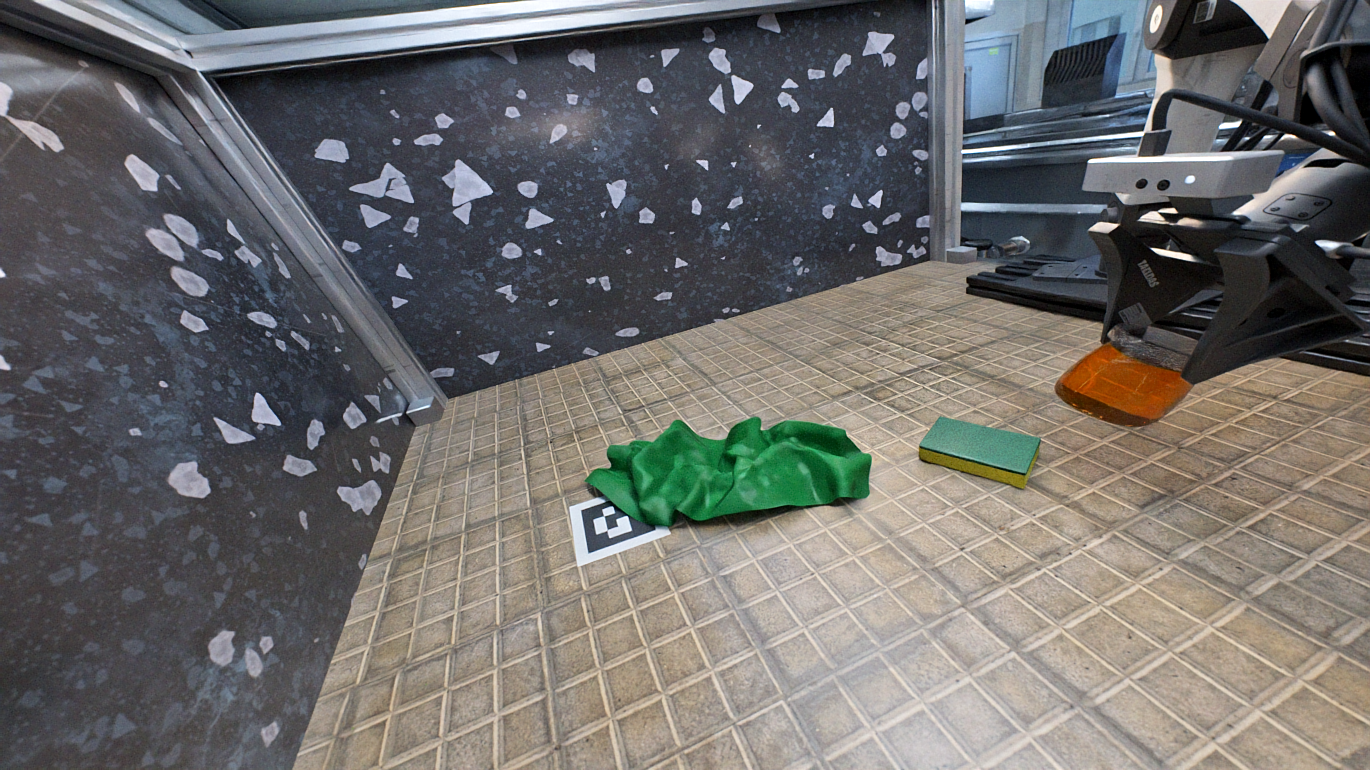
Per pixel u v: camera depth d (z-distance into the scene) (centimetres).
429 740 27.7
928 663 26.6
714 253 81.7
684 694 27.5
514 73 61.1
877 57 76.9
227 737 25.1
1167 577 28.7
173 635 24.9
